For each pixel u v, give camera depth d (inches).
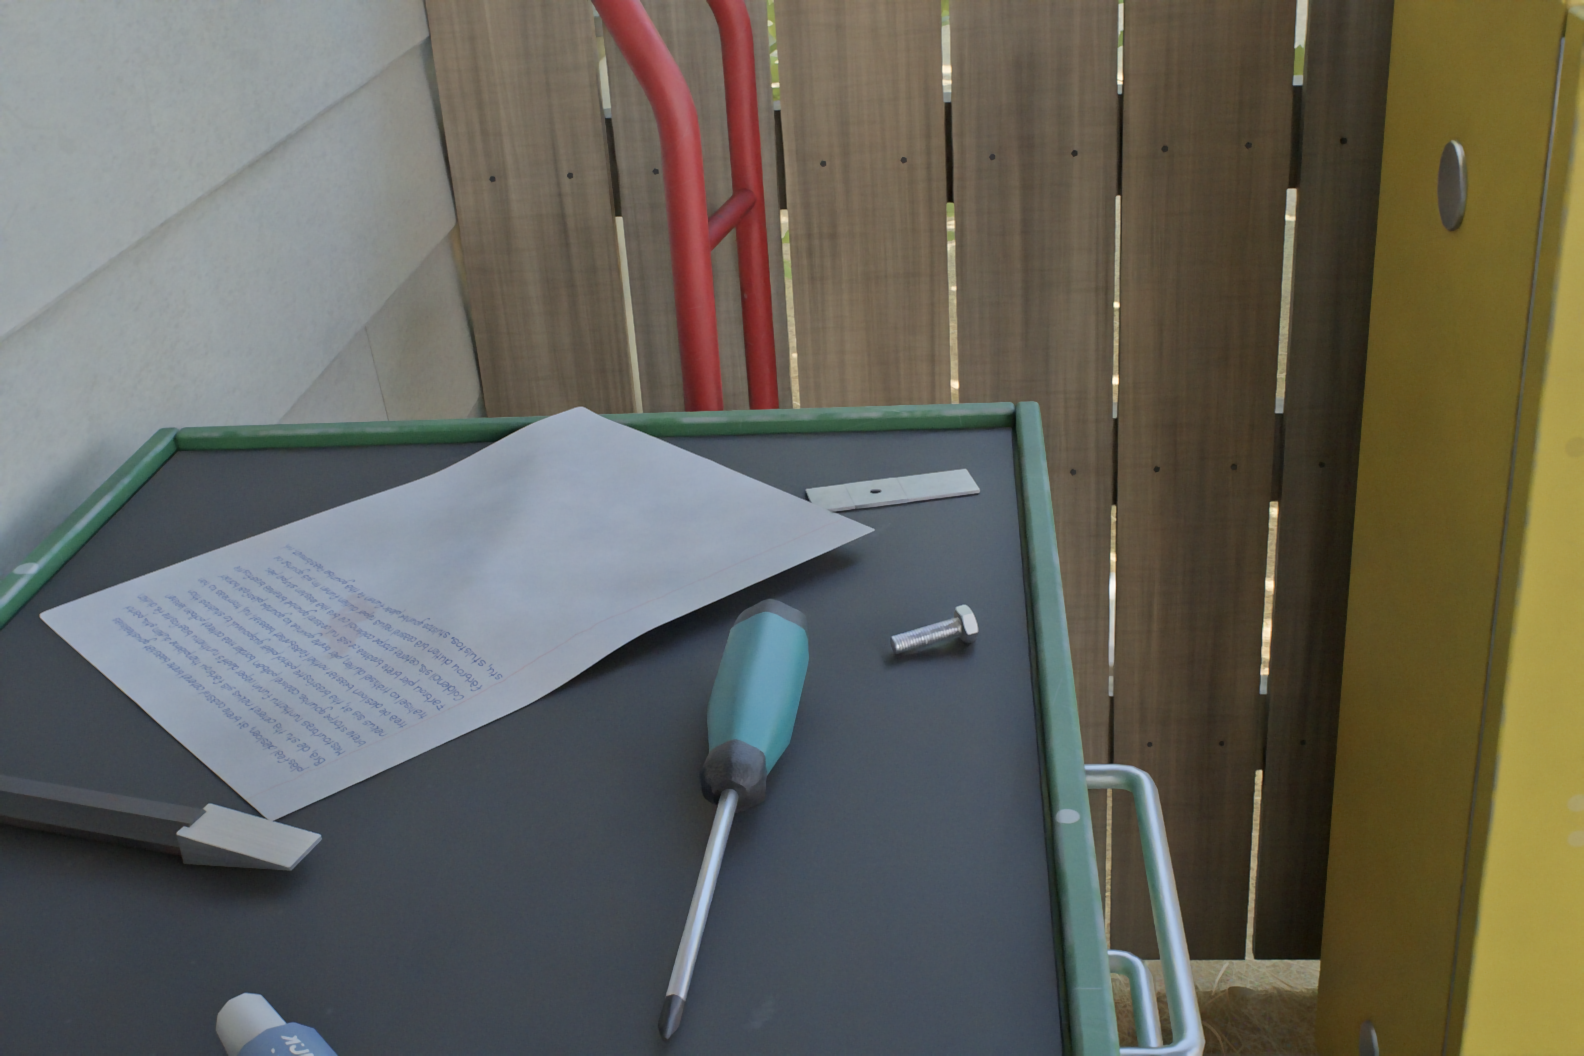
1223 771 70.98
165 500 33.74
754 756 22.85
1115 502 67.24
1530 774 45.06
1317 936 74.01
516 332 65.41
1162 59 59.45
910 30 59.76
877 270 63.40
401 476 34.05
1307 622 67.89
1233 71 59.43
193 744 25.56
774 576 29.23
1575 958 47.32
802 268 63.59
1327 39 58.76
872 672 26.21
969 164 61.43
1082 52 59.52
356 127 54.57
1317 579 67.09
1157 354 63.83
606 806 23.50
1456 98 46.99
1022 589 28.25
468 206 63.51
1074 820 22.00
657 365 65.57
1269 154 60.49
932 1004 19.60
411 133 59.71
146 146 39.89
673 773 24.11
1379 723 57.60
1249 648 68.55
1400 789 54.97
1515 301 42.38
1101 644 68.95
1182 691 69.59
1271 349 63.41
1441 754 50.05
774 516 30.47
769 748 23.22
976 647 26.68
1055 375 64.43
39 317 35.71
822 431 34.80
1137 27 59.08
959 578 28.74
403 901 21.92
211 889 22.40
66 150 36.42
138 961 21.19
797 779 23.78
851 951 20.50
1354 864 61.91
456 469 33.96
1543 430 41.16
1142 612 68.27
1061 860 21.31
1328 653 68.38
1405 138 52.46
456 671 26.72
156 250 40.92
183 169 41.61
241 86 45.27
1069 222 62.01
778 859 22.20
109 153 38.18
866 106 60.96
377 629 28.32
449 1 60.49
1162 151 60.75
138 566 31.16
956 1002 19.60
